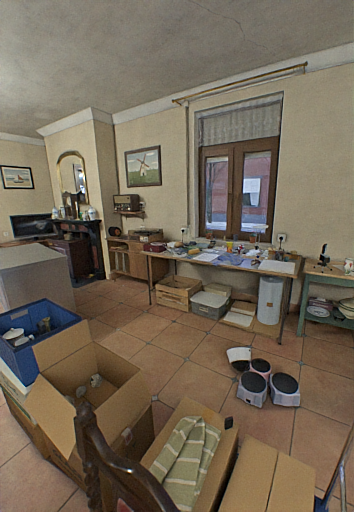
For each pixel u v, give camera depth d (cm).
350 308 197.9
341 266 205.0
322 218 220.8
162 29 157.3
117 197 344.2
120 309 274.5
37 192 447.4
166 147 297.1
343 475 65.9
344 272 188.9
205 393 152.9
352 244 212.2
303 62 191.8
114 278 382.1
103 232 355.8
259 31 160.1
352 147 193.8
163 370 174.8
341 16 142.5
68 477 103.2
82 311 270.1
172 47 178.1
